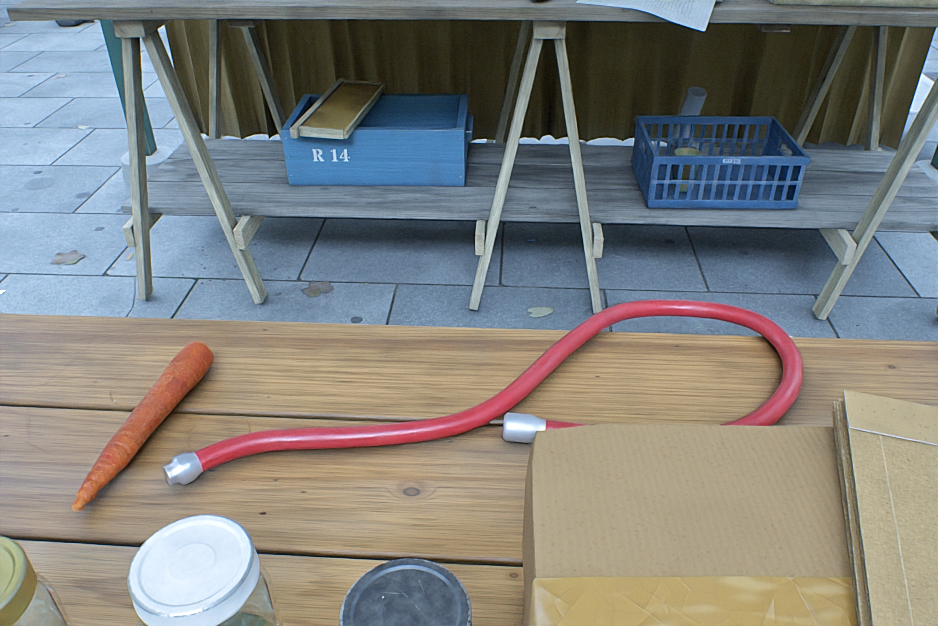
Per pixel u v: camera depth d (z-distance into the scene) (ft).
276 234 8.150
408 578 1.150
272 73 8.122
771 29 5.256
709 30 7.630
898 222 6.393
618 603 0.958
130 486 1.710
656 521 1.067
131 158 6.220
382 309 6.955
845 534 1.041
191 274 7.488
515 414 1.803
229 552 1.191
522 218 6.589
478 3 5.286
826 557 1.009
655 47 7.716
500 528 1.606
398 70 8.118
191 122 6.094
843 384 1.980
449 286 7.263
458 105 7.525
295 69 8.081
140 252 6.738
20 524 1.620
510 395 1.888
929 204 6.669
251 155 7.680
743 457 1.171
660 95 8.051
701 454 1.178
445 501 1.669
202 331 2.202
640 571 0.998
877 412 1.174
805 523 1.058
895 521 1.001
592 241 6.396
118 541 1.590
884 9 5.122
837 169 7.291
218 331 2.201
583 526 1.065
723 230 8.140
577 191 6.139
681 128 7.178
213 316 6.884
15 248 7.960
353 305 7.013
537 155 7.607
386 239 8.035
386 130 6.746
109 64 13.428
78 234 8.198
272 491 1.696
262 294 6.982
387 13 5.274
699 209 6.611
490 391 1.972
